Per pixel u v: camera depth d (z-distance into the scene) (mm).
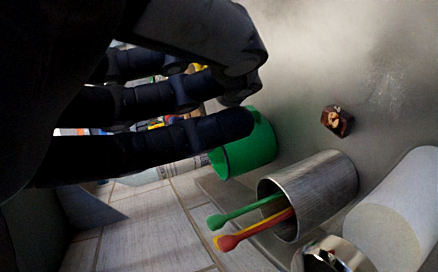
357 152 183
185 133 100
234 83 91
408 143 127
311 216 163
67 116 72
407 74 115
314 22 184
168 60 107
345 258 63
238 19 57
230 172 299
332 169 183
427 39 90
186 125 101
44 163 56
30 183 53
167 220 436
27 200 275
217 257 291
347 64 167
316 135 235
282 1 212
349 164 188
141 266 293
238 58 67
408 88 117
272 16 238
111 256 326
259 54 70
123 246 356
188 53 55
